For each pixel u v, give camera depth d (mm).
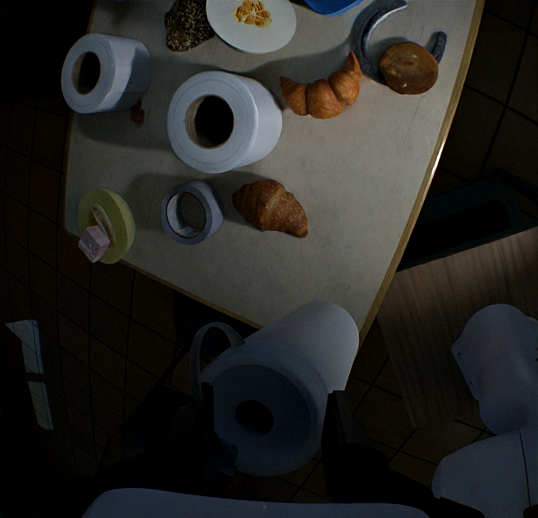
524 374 441
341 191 600
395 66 482
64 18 1120
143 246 783
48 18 1043
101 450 2735
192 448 127
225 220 692
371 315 657
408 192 562
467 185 1068
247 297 734
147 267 799
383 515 84
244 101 495
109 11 614
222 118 624
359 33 490
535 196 694
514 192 1005
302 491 2010
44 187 1889
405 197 566
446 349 684
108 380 2267
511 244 573
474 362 571
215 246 719
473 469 353
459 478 359
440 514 96
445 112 497
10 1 885
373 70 505
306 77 552
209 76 498
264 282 709
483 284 616
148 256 787
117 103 616
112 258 735
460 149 1139
